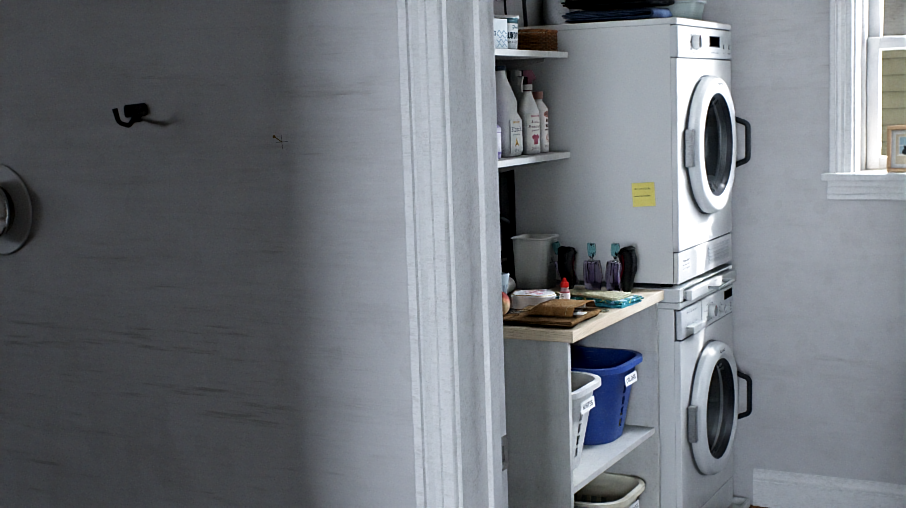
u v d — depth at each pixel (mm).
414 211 1884
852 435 4370
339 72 1943
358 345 1988
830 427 4403
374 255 1953
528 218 4144
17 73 2272
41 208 2284
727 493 4478
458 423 1916
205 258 2115
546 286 3995
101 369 2262
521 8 4340
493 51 1986
